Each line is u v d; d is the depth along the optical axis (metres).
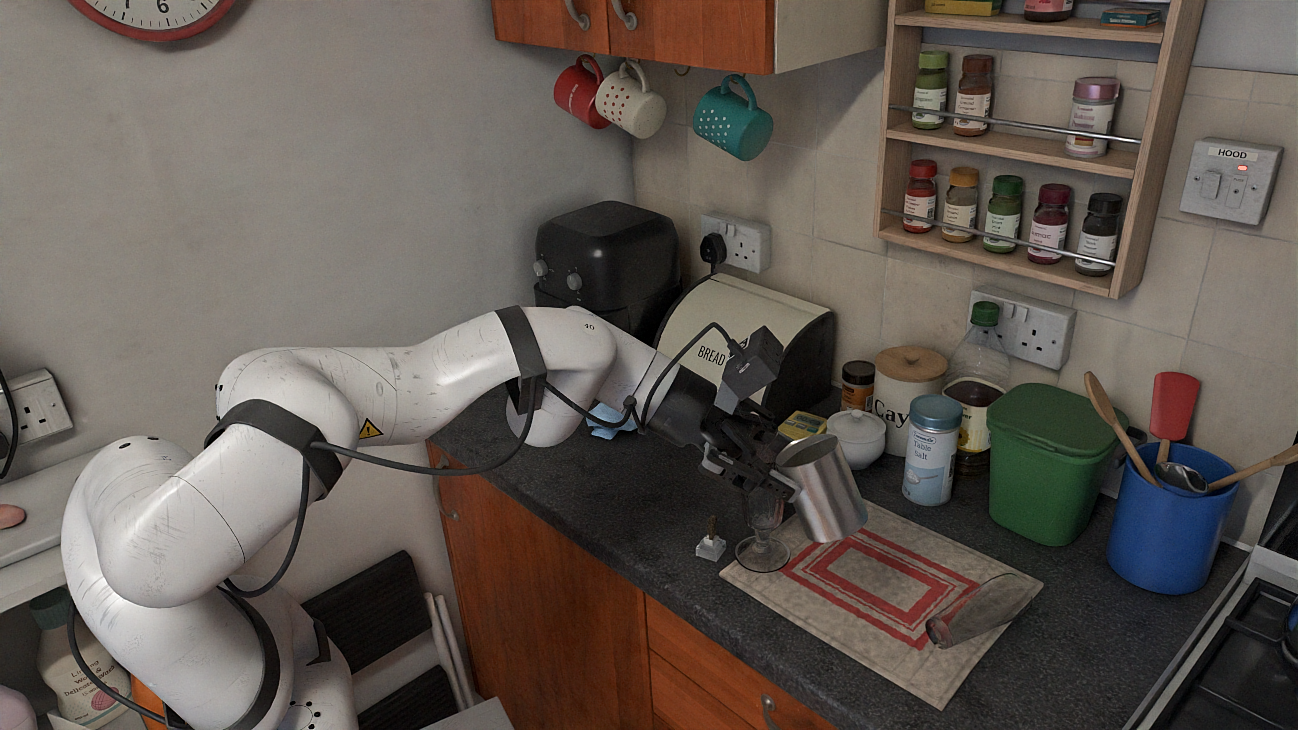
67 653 1.290
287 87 1.349
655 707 1.421
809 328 1.515
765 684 1.168
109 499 0.628
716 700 1.275
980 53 1.244
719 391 0.903
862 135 1.432
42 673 1.285
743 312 1.599
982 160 1.298
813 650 1.103
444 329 1.681
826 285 1.599
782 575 1.218
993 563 1.216
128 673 1.451
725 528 1.319
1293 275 1.063
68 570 0.685
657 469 1.460
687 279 1.870
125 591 0.602
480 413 1.648
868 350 1.582
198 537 0.610
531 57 1.620
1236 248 1.098
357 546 1.705
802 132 1.516
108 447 0.697
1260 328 1.110
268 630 0.781
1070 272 1.207
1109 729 0.981
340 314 1.527
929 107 1.272
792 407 1.558
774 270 1.679
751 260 1.664
